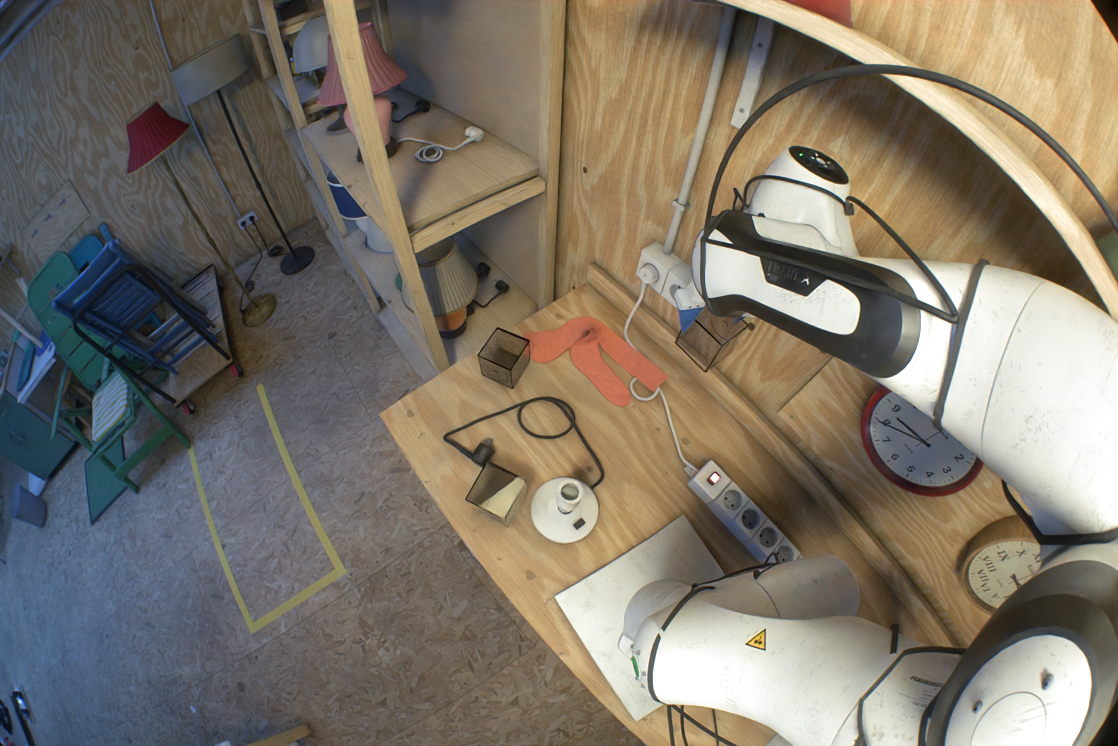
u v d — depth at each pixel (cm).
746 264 28.4
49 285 91.0
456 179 81.7
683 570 65.1
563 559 67.6
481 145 89.9
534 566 66.9
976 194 24.1
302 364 189.9
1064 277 16.4
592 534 70.0
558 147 78.4
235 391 180.4
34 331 111.4
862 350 18.1
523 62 68.6
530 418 81.7
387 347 195.7
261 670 111.9
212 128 154.4
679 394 84.9
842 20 18.5
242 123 167.1
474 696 117.7
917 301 14.2
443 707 114.5
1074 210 11.9
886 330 16.3
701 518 71.2
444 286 99.8
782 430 74.0
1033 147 14.0
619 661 56.9
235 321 205.1
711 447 78.7
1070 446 5.8
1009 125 15.5
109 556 121.0
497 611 135.9
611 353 89.7
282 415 174.6
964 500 39.1
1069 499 5.6
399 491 159.1
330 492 156.9
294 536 145.4
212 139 159.9
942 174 26.9
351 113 48.1
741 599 30.4
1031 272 21.0
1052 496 6.7
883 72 8.3
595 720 113.2
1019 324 9.4
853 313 18.5
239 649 114.8
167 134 98.7
